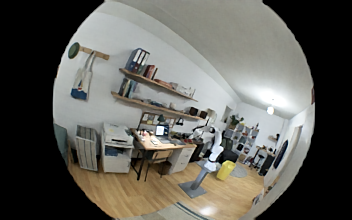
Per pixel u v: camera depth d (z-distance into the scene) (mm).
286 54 683
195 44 1776
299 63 552
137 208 811
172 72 2058
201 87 2773
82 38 659
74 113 957
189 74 2367
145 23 1258
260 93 2578
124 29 1144
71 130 918
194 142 2533
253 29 751
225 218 853
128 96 1401
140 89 1732
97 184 790
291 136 1808
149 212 826
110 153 1242
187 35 1546
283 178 504
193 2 718
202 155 3271
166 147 1658
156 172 1933
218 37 1287
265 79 1703
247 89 2887
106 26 893
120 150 1458
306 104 1021
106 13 723
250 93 3081
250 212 558
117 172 1316
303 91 882
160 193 1358
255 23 634
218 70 2603
